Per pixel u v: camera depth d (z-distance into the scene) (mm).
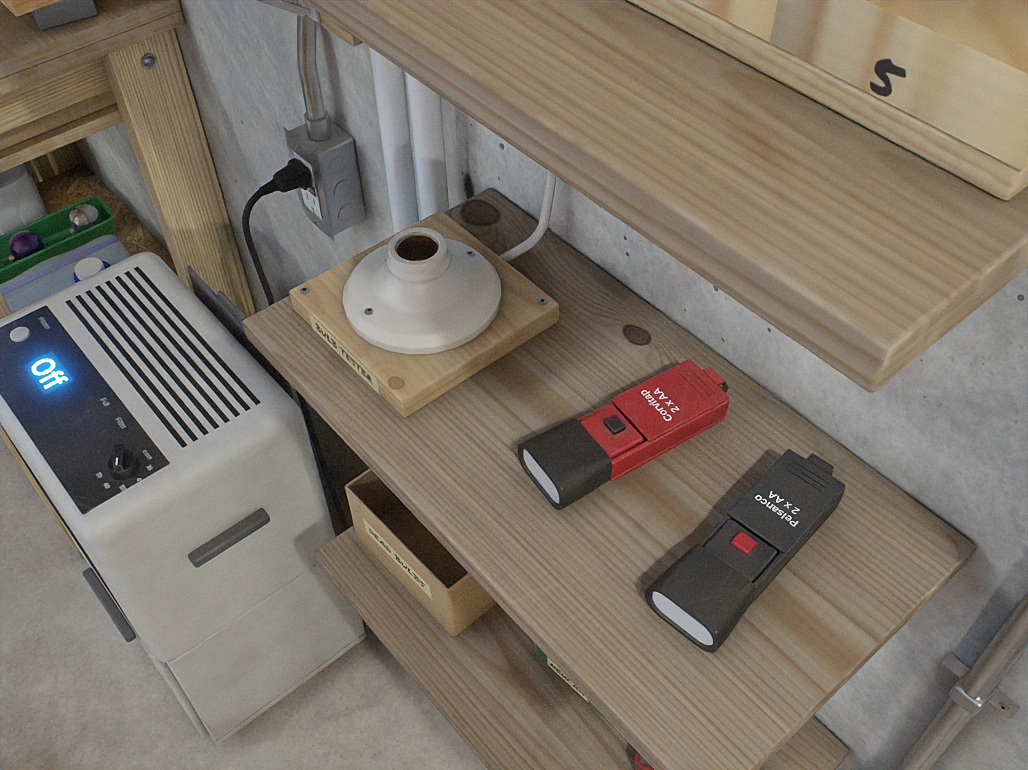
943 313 264
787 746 850
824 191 292
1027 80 263
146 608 1149
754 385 692
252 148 1248
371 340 694
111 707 1507
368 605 943
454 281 702
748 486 637
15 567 1668
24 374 1166
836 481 609
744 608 560
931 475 611
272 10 1002
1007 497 572
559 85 330
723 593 558
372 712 1496
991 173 285
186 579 1165
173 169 1357
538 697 882
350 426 674
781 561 579
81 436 1105
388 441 665
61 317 1228
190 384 1154
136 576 1104
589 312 741
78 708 1506
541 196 792
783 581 592
